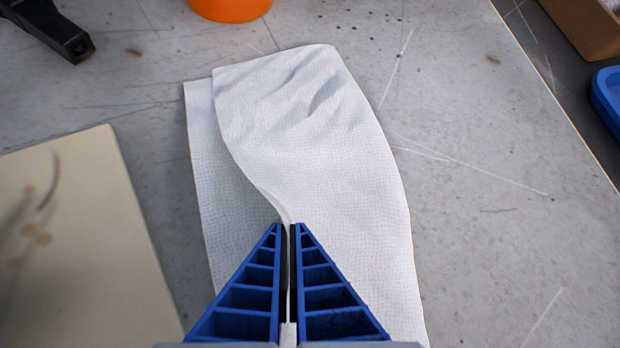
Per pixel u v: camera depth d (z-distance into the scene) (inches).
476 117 8.37
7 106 7.12
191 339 3.16
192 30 8.48
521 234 7.25
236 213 5.95
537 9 10.79
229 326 3.56
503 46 9.48
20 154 6.41
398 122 8.06
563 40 10.34
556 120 8.62
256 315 3.44
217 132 6.61
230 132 6.23
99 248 5.90
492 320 6.46
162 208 6.62
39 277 5.62
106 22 8.29
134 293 5.68
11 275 5.58
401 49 9.01
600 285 6.98
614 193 7.93
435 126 8.13
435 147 7.89
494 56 9.29
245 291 3.82
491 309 6.54
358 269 5.94
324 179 6.23
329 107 6.78
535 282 6.86
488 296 6.64
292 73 7.48
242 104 6.93
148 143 7.14
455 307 6.48
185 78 7.89
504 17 10.46
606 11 9.12
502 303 6.61
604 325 6.66
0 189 6.11
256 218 5.92
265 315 3.44
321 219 6.02
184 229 6.51
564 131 8.50
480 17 9.86
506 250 7.06
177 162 7.04
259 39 8.61
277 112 6.80
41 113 7.14
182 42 8.30
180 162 7.05
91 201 6.21
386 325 5.74
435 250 6.89
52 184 6.25
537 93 8.92
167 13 8.62
